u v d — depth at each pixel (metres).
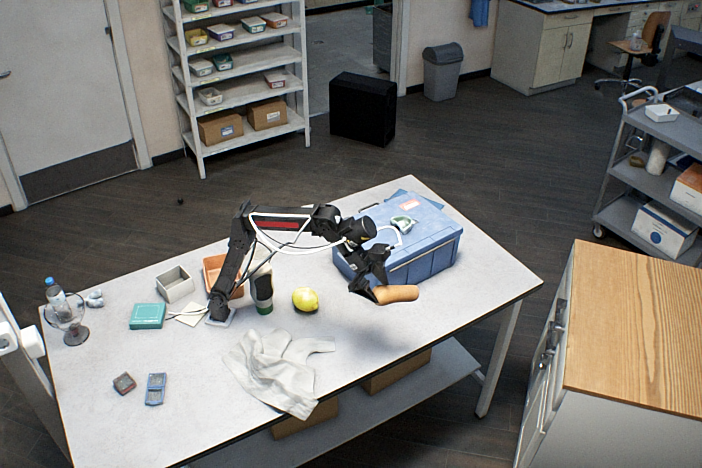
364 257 1.441
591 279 1.969
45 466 2.199
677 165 3.382
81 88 3.513
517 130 4.523
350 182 3.908
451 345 2.429
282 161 4.141
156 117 3.935
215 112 4.036
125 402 1.502
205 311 1.776
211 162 4.151
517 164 4.095
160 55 3.688
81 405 1.488
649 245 3.103
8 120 3.347
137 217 3.624
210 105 3.730
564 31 4.754
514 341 2.761
